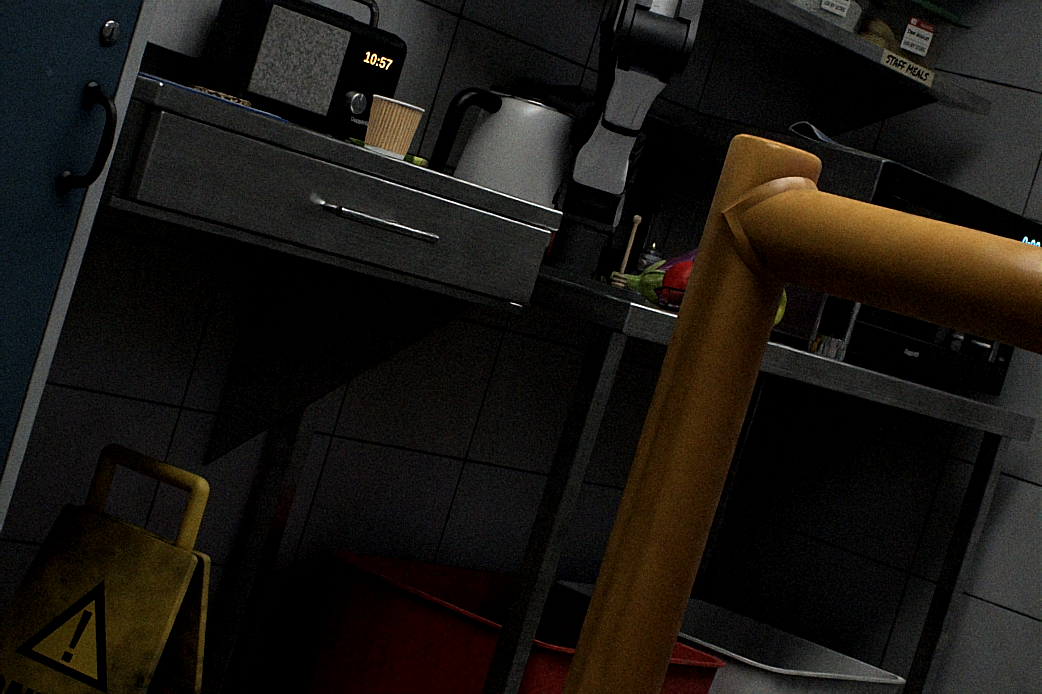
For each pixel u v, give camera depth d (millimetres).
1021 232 4025
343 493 3694
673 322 3272
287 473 3505
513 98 3501
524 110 3496
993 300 2025
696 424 2194
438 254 3051
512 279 3168
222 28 3207
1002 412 3997
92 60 2537
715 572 4488
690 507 2200
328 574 3716
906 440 4309
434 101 3621
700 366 2194
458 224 3064
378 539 3780
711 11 3902
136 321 3304
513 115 3496
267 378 3414
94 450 3308
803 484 4411
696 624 4263
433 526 3868
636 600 2201
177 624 3033
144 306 3307
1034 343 2024
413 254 3018
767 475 4454
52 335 2591
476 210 3083
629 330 3205
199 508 2997
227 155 2750
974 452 4234
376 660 3460
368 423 3695
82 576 3035
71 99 2530
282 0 3192
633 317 3204
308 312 3388
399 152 3060
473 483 3914
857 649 4308
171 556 2992
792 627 4385
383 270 3016
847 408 4381
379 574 3466
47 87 2503
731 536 4479
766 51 4194
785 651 4173
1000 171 4276
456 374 3815
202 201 2741
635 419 4188
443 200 3033
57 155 2535
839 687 3881
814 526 4387
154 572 2994
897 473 4310
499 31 3686
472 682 3361
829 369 3582
